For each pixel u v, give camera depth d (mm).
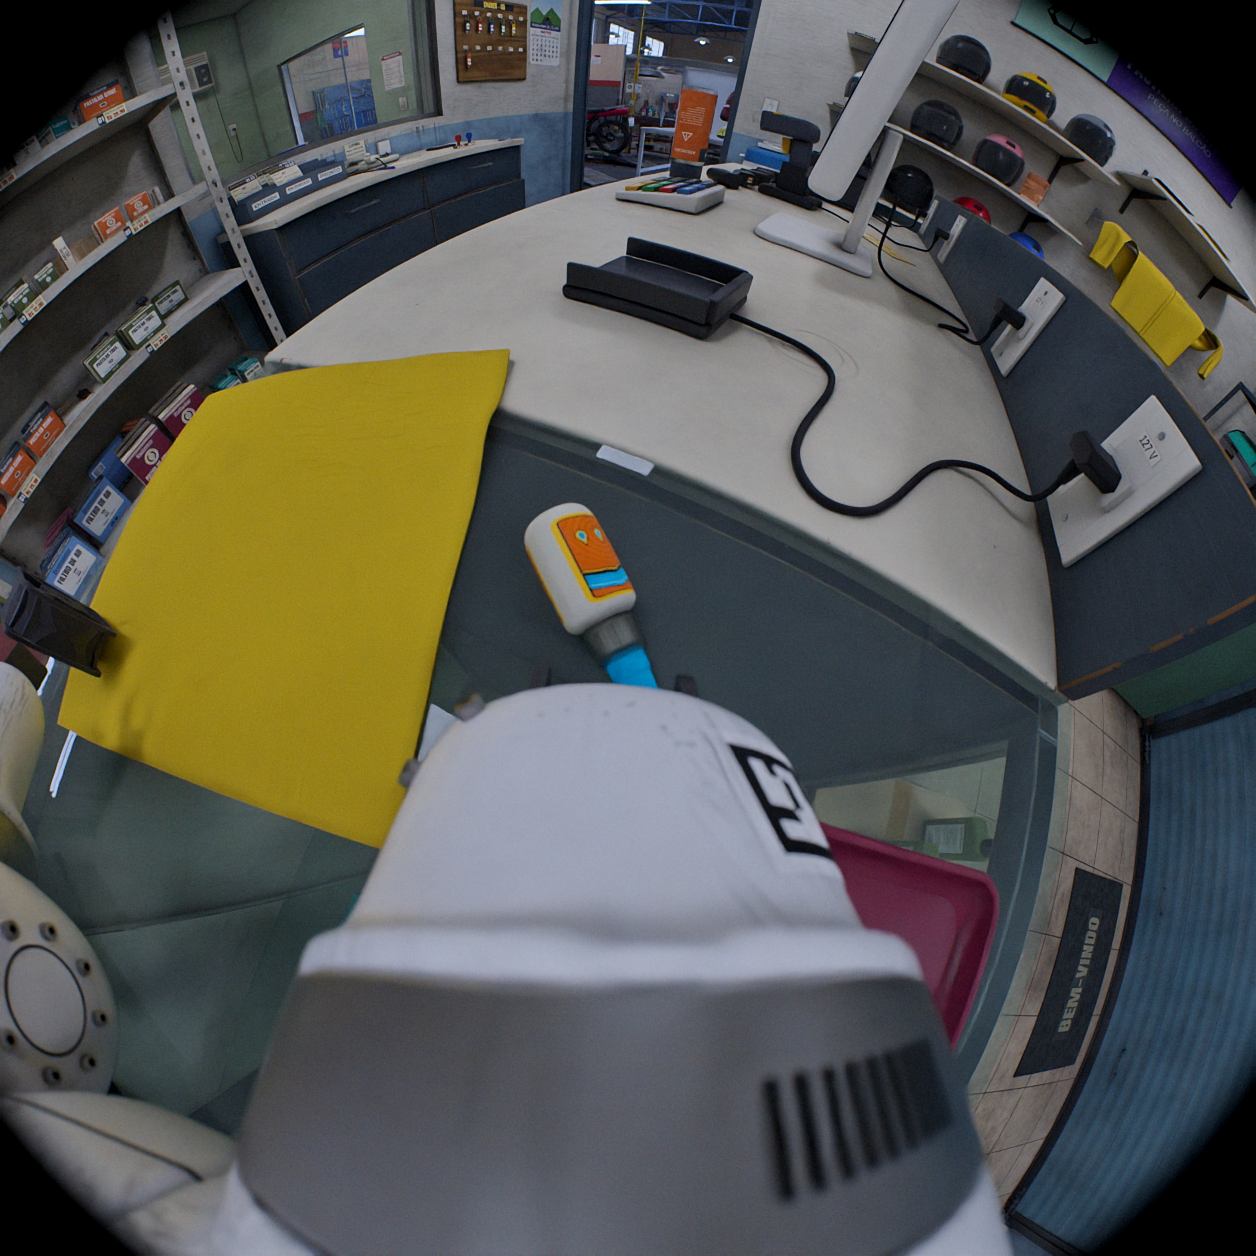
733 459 193
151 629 135
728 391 215
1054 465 201
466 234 308
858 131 146
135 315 430
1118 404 132
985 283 325
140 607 138
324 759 126
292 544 157
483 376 200
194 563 150
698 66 4821
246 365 826
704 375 219
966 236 384
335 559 156
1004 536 202
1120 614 128
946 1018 98
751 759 61
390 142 814
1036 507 219
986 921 110
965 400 264
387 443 180
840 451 206
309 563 154
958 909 119
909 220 1247
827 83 759
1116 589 134
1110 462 130
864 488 197
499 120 1083
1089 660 145
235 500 164
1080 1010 704
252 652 138
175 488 165
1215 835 555
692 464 189
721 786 53
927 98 590
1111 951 796
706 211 395
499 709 68
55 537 520
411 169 754
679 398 208
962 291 397
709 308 215
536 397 200
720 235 346
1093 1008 693
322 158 667
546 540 134
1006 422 266
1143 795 1068
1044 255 927
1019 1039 708
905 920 119
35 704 62
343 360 211
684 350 228
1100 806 1057
